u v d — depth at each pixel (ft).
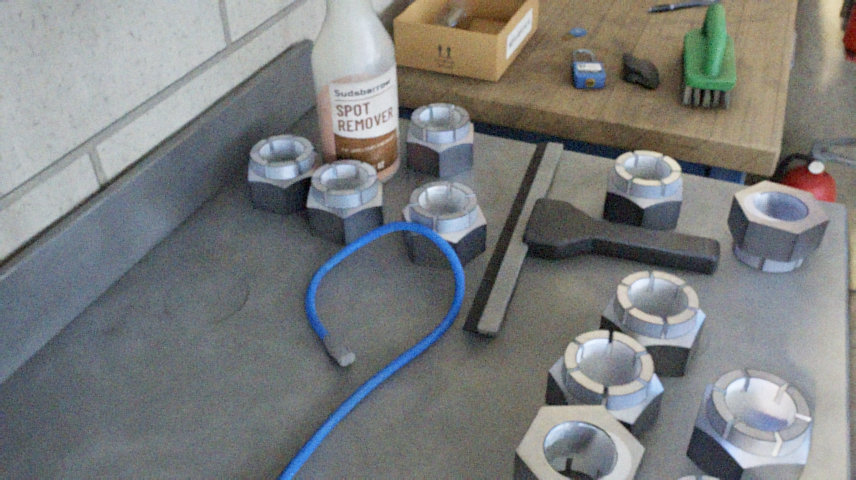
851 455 5.286
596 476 1.694
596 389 1.700
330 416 1.826
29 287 1.957
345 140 2.495
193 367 1.988
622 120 3.127
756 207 2.313
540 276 2.261
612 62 3.554
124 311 2.157
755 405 1.767
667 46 3.689
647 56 3.602
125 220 2.229
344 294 2.206
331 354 1.989
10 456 1.774
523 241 2.299
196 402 1.896
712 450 1.675
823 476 1.714
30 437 1.816
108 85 2.149
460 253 2.261
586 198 2.575
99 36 2.079
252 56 2.755
